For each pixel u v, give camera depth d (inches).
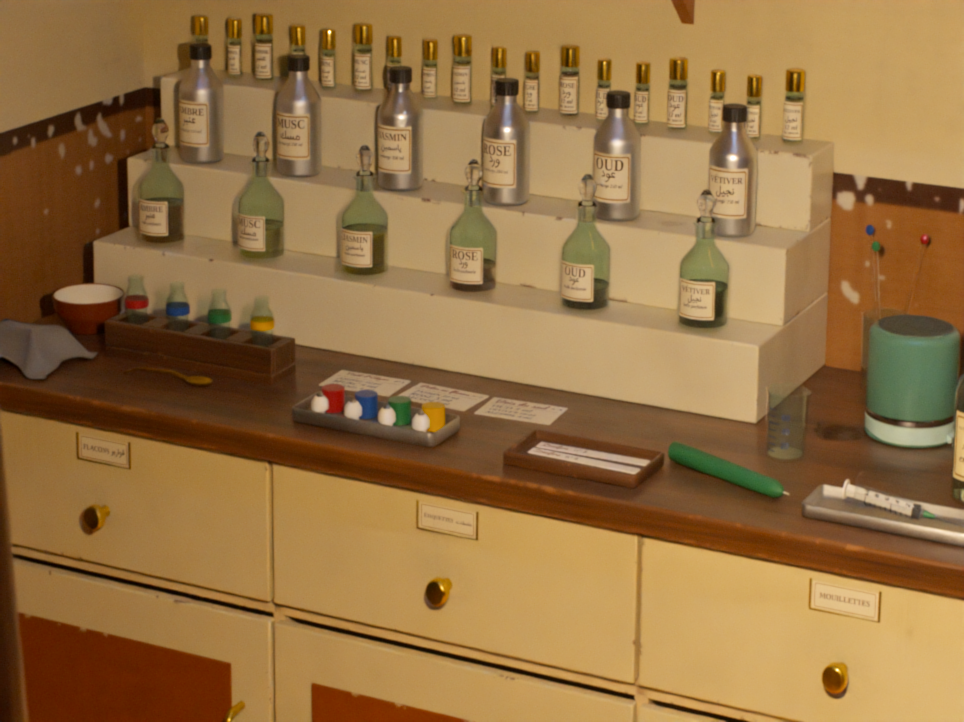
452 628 115.26
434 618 115.61
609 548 110.59
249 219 129.83
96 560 124.14
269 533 119.08
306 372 125.35
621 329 120.81
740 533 106.29
